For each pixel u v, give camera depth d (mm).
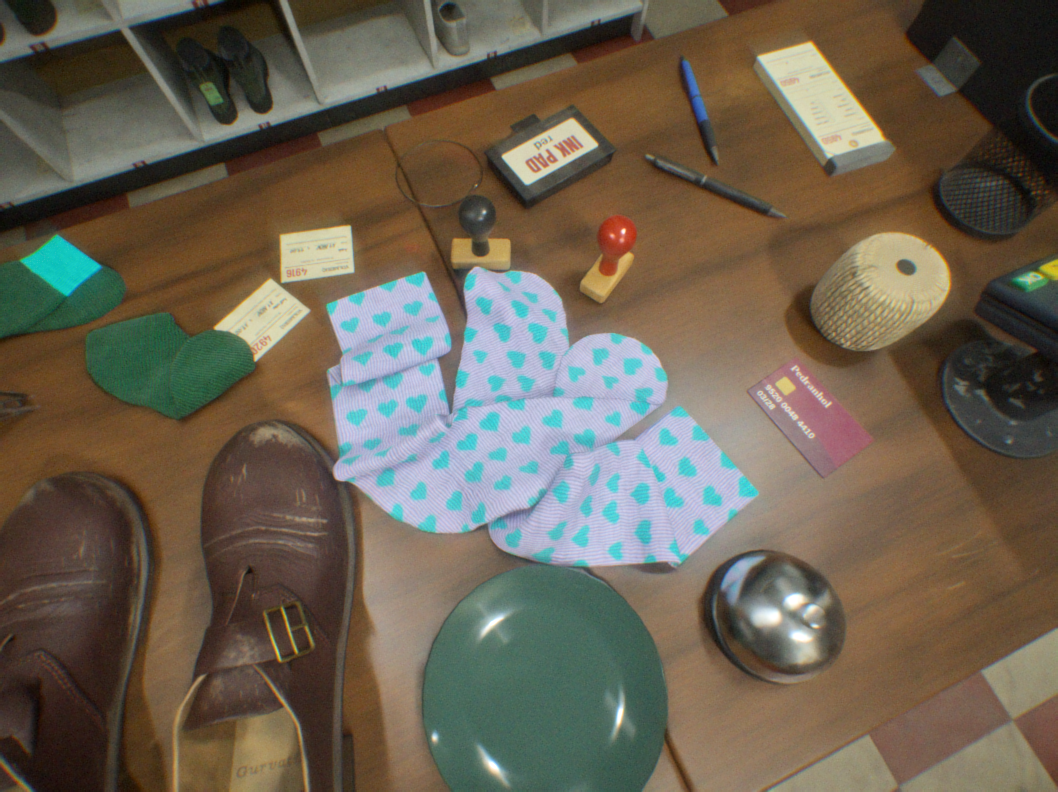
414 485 398
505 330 437
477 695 351
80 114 1591
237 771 312
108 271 463
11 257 472
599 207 492
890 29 572
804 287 463
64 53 1532
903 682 358
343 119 1719
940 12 529
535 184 481
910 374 435
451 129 523
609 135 521
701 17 1911
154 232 481
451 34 1615
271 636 292
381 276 466
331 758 314
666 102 536
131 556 365
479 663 358
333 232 481
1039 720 1158
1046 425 412
